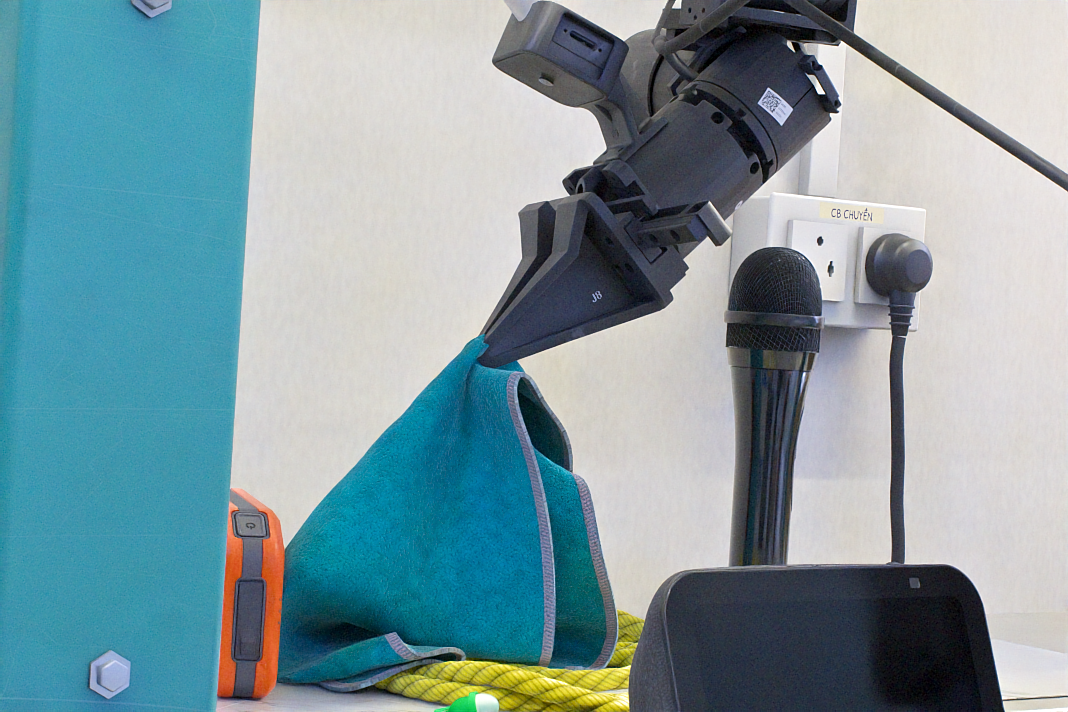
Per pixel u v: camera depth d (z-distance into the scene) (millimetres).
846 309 1329
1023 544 1477
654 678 716
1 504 683
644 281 984
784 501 1118
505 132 1236
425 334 1213
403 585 950
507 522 968
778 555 1117
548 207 1015
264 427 1162
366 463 957
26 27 680
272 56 1154
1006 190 1452
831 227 1313
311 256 1172
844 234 1319
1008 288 1457
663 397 1305
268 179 1156
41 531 689
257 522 900
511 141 1238
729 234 942
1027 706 1010
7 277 682
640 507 1300
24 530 686
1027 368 1470
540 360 1256
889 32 1389
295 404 1172
